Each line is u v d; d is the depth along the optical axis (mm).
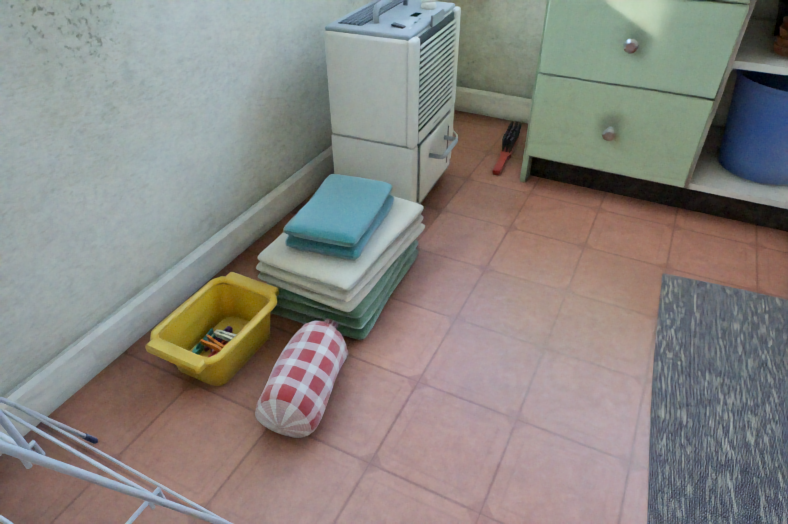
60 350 1041
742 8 1214
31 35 843
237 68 1259
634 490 915
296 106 1500
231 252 1397
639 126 1449
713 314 1235
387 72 1297
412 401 1060
